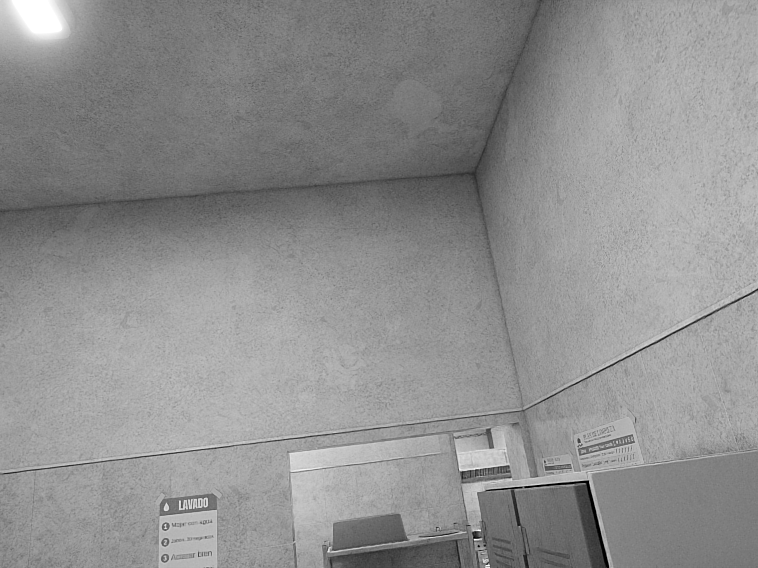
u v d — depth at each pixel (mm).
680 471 728
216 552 2124
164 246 2538
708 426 1198
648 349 1396
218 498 2190
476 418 2347
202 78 1944
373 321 2468
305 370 2379
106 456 2221
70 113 2024
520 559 987
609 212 1518
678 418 1301
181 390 2324
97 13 1650
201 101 2050
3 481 2171
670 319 1294
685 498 717
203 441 2260
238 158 2404
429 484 4371
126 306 2434
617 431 1589
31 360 2334
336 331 2444
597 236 1597
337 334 2440
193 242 2552
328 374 2378
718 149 1089
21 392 2288
